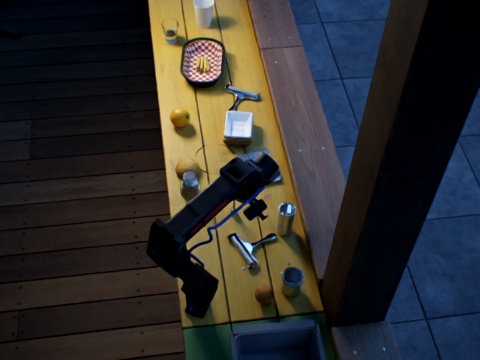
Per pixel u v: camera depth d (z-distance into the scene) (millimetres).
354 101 3766
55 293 2922
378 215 1412
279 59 2431
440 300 2990
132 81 3780
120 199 3258
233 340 1676
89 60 3873
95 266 3016
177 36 2563
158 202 3257
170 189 2099
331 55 4003
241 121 2266
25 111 3596
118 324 2844
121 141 3493
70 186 3294
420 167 1308
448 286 3037
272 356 1759
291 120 2241
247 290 1886
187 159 2133
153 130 3553
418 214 1433
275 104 2286
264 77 2442
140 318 2866
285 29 2540
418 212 1427
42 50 3908
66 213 3191
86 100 3669
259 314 1841
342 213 1591
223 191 1540
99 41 3982
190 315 1829
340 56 4001
